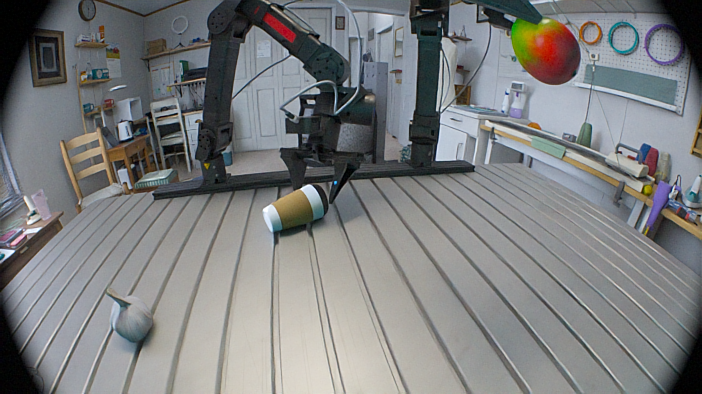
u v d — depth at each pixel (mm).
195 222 454
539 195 584
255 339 239
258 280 322
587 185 1233
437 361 220
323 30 2996
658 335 167
